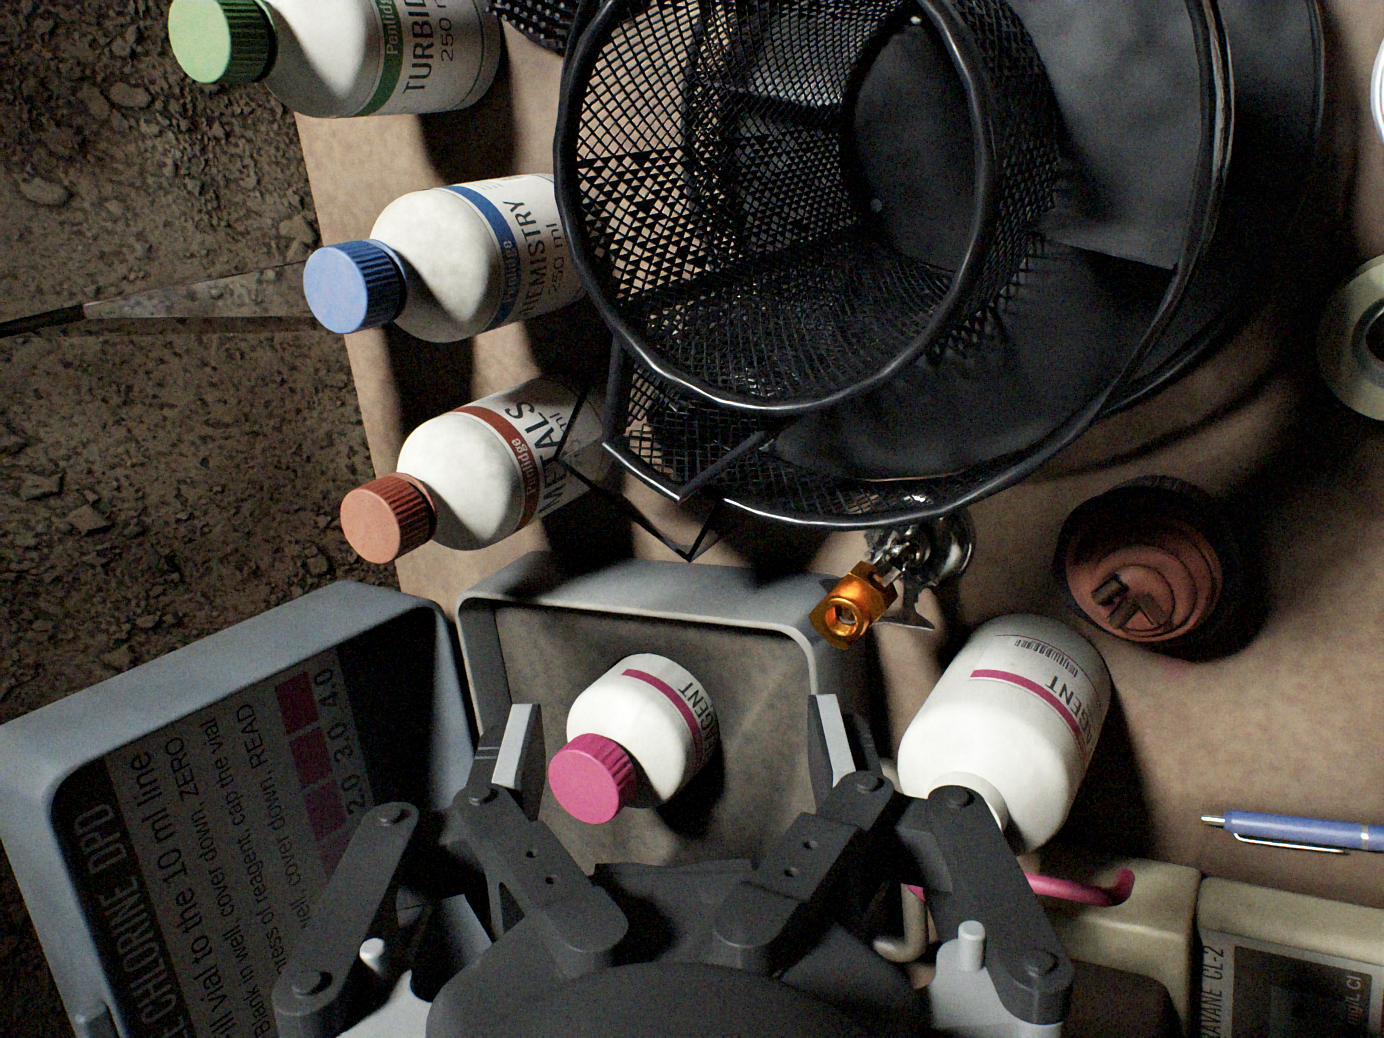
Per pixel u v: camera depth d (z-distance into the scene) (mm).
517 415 506
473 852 239
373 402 633
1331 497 411
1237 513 429
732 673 526
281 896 594
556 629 572
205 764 553
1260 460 418
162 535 1112
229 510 1136
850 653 507
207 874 560
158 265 1036
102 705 483
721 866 221
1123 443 440
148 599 1123
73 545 1073
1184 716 466
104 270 1015
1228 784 467
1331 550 417
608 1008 152
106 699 489
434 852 236
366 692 622
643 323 297
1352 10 359
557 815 620
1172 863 492
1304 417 406
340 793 616
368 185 581
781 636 505
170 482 1098
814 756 272
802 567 532
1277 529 424
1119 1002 444
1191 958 458
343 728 613
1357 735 435
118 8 974
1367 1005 433
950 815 230
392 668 614
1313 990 441
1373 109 349
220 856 565
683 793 568
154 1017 547
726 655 524
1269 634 438
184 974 557
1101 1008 442
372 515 453
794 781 530
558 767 506
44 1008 1126
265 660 507
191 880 554
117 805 521
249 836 576
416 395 616
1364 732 434
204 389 1086
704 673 534
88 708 482
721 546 551
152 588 1123
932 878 237
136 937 535
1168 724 471
